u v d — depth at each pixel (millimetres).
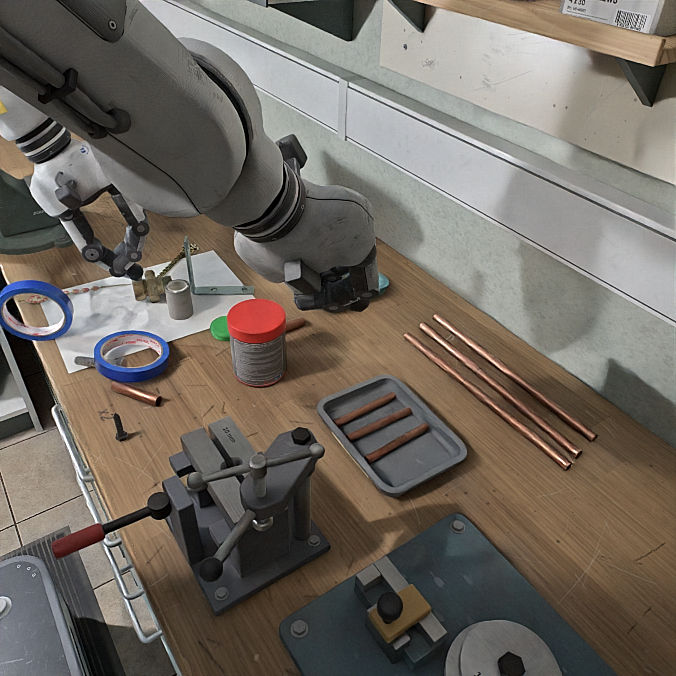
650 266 662
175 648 543
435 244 1018
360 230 452
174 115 312
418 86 926
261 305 794
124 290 974
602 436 764
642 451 747
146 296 963
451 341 904
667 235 636
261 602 579
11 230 1049
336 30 992
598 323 794
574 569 618
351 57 1039
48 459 1803
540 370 860
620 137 652
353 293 541
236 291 975
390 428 756
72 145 734
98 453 713
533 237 785
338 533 641
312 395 803
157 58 294
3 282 2132
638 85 580
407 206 1047
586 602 590
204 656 538
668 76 590
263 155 377
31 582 1225
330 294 559
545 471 716
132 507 657
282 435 537
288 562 601
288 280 450
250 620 565
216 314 932
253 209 392
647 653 554
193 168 337
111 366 785
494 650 502
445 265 1014
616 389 805
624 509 678
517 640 509
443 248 1004
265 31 1245
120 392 785
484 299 962
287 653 543
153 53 292
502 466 720
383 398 784
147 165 332
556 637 551
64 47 261
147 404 779
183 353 860
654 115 614
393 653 516
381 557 620
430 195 987
